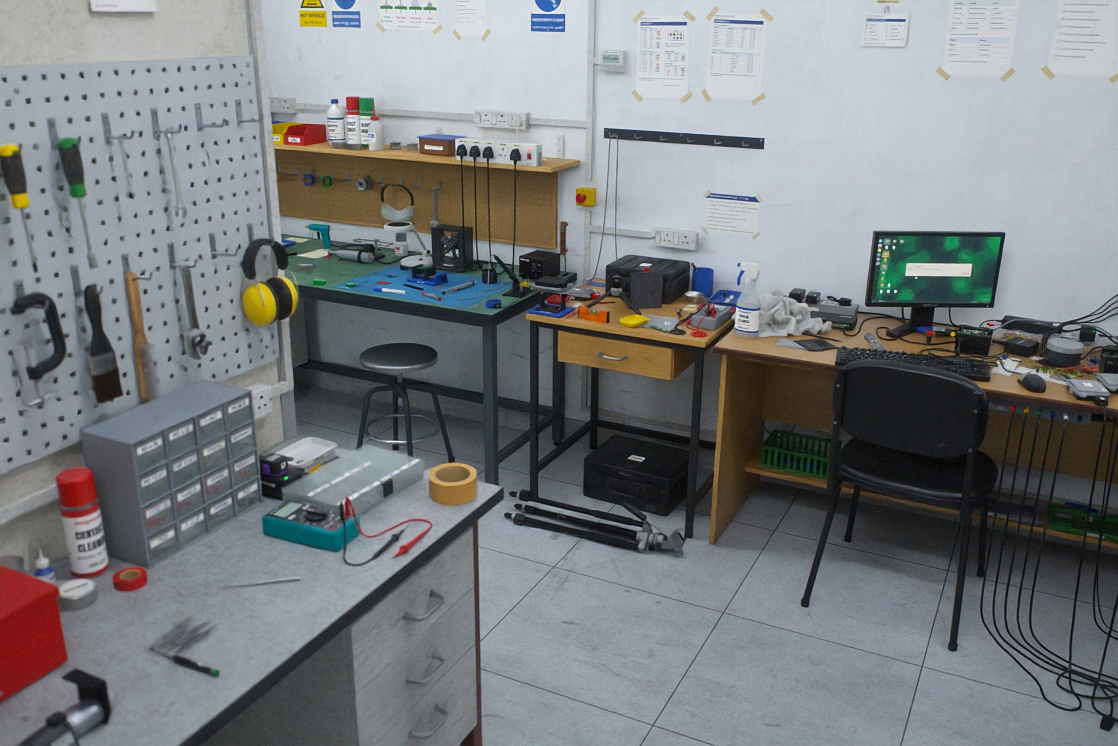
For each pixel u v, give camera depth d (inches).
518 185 164.33
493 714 106.90
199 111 80.97
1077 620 124.59
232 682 62.78
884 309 144.37
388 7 165.86
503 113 160.64
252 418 82.70
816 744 103.04
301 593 72.37
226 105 83.59
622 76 151.47
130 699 61.15
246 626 68.46
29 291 70.13
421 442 173.50
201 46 81.13
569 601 127.43
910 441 114.60
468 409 182.95
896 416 114.29
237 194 86.27
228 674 63.53
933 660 116.60
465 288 154.13
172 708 60.41
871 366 113.50
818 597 128.89
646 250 158.25
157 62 76.65
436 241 164.23
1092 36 123.07
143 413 77.01
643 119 152.01
